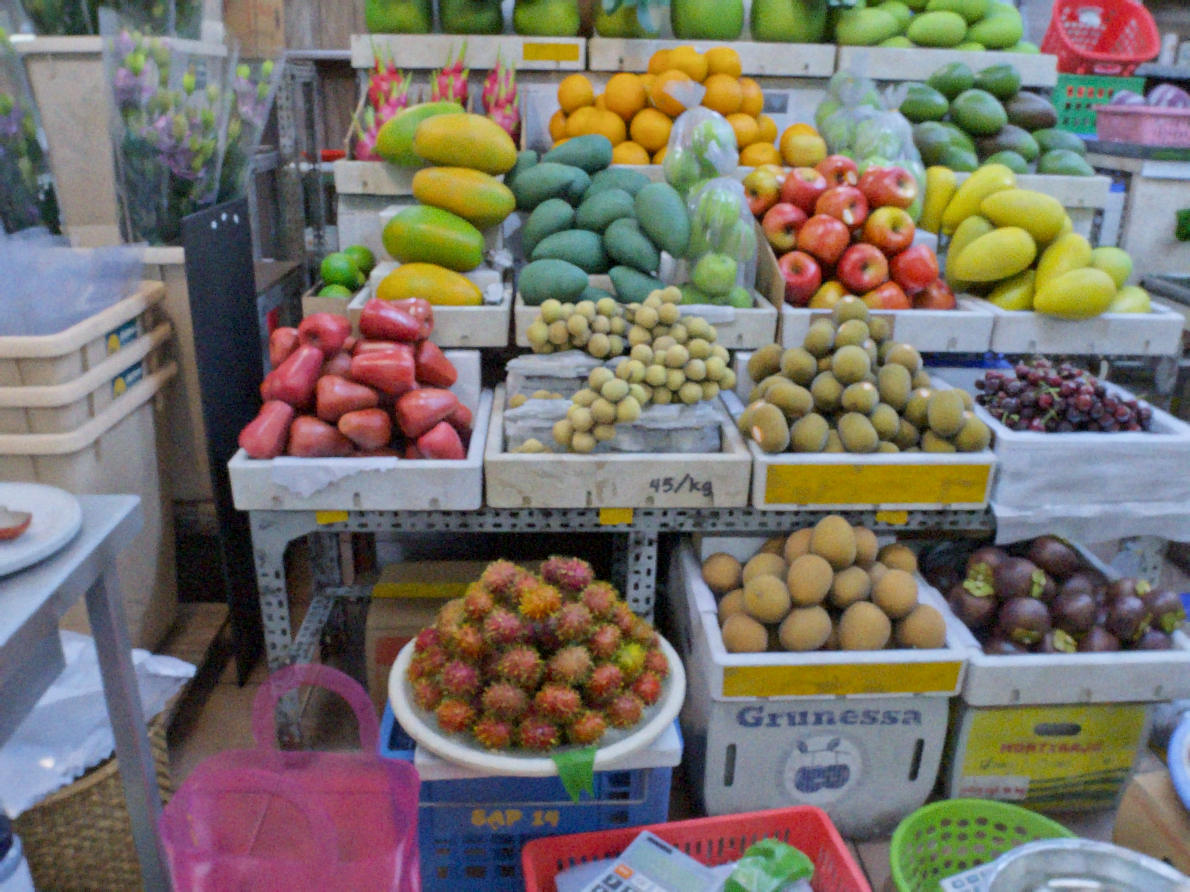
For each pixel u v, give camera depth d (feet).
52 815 3.463
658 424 4.785
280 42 8.701
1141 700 4.506
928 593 4.793
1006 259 5.414
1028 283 5.569
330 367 4.670
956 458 4.532
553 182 5.588
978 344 5.366
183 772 5.015
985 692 4.277
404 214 5.451
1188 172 7.756
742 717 4.389
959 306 5.649
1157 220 7.924
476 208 5.503
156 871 3.151
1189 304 7.359
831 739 4.471
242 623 5.726
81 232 6.165
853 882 3.781
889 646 4.380
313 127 9.152
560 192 5.643
